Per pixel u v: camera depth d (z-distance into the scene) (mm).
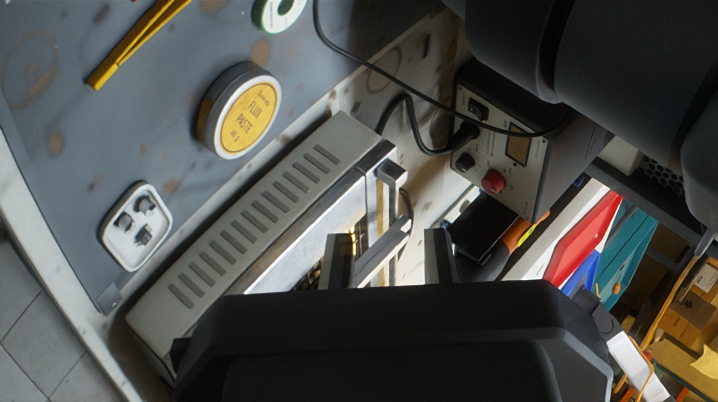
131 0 318
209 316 197
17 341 1278
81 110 337
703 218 234
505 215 864
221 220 521
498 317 205
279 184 544
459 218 852
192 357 188
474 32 204
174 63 390
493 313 206
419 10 612
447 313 204
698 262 4982
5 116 279
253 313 194
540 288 217
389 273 696
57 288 395
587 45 190
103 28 317
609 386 218
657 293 5383
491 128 575
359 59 553
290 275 548
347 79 588
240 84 437
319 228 548
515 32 195
